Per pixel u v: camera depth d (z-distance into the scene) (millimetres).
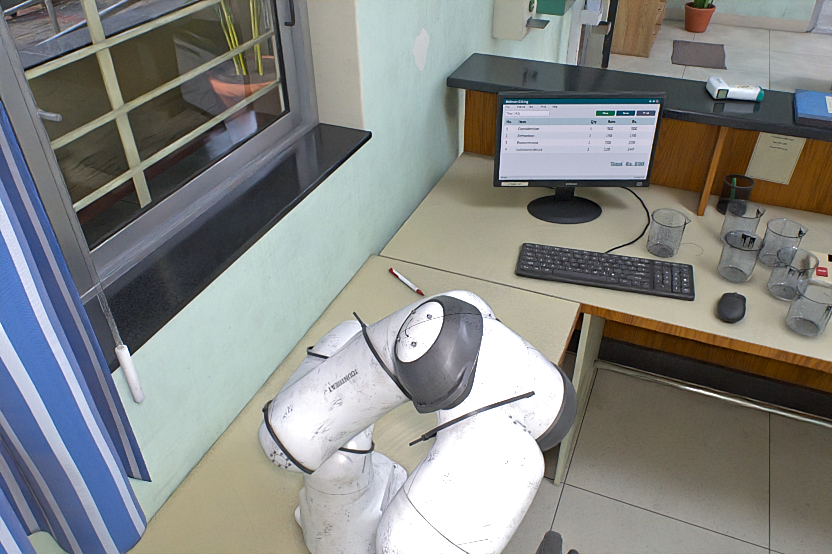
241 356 1331
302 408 854
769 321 1582
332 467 984
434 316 645
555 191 1987
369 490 1056
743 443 2246
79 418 748
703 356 2410
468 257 1804
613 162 1856
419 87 1876
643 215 1970
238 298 1275
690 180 2069
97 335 1018
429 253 1821
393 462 1253
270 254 1346
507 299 1657
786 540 1959
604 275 1701
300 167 1456
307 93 1579
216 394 1279
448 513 585
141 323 1040
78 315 801
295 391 873
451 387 623
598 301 1648
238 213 1303
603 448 2234
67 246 1032
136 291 1106
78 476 776
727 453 2213
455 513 584
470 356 628
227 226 1265
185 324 1143
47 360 690
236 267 1246
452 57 2070
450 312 642
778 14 5838
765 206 2006
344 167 1561
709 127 1959
